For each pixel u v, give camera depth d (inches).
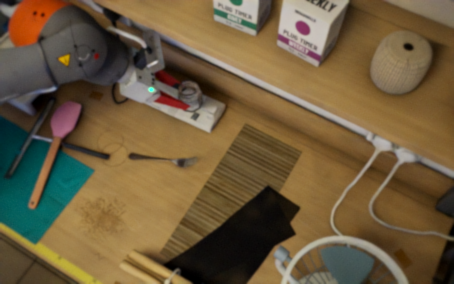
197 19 29.63
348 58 28.28
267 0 28.03
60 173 45.65
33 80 29.77
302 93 27.05
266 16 29.38
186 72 50.82
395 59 24.82
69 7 31.55
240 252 42.04
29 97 46.15
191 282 40.73
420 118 26.28
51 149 45.90
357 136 44.13
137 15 29.75
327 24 24.75
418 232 43.06
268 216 43.70
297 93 27.30
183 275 41.00
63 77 30.71
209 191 44.96
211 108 47.28
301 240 42.78
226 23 29.32
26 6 31.16
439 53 28.57
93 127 48.26
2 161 46.18
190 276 40.97
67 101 49.76
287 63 28.03
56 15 30.65
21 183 45.07
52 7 30.96
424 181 43.64
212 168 46.19
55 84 30.75
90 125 48.37
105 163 46.28
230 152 47.04
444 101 26.86
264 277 41.12
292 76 27.57
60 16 30.66
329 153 47.18
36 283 73.25
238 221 43.30
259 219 43.50
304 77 27.54
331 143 46.86
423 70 25.03
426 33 29.34
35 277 73.69
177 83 41.68
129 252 42.02
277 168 46.25
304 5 25.28
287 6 25.56
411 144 25.52
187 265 41.28
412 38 25.47
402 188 45.44
